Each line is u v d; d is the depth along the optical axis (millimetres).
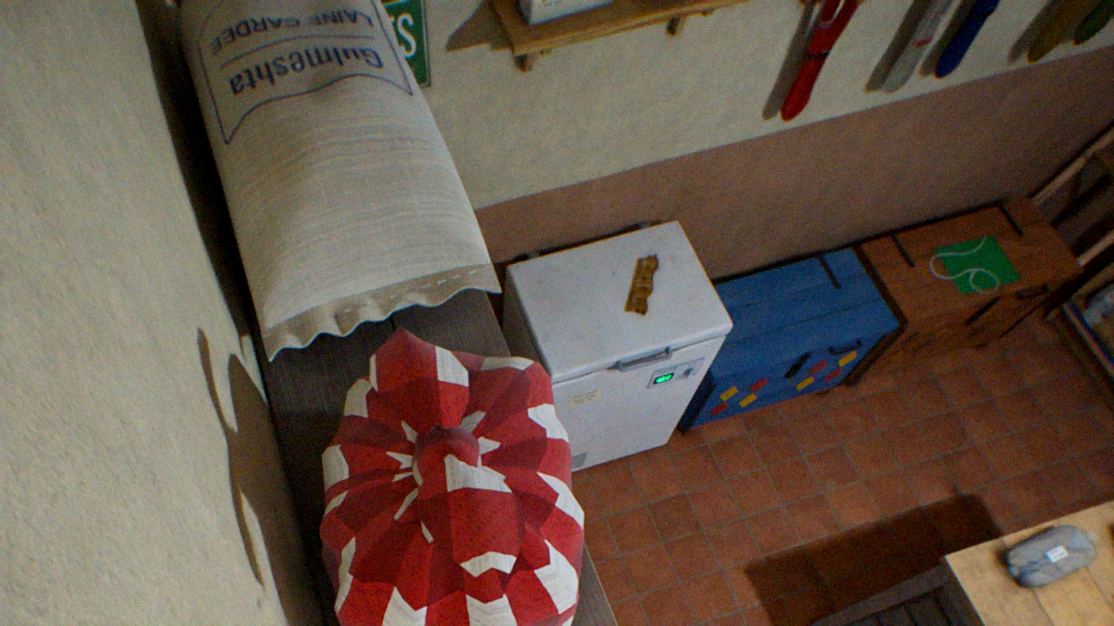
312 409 705
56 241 267
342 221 601
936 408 2912
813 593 2654
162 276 422
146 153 486
